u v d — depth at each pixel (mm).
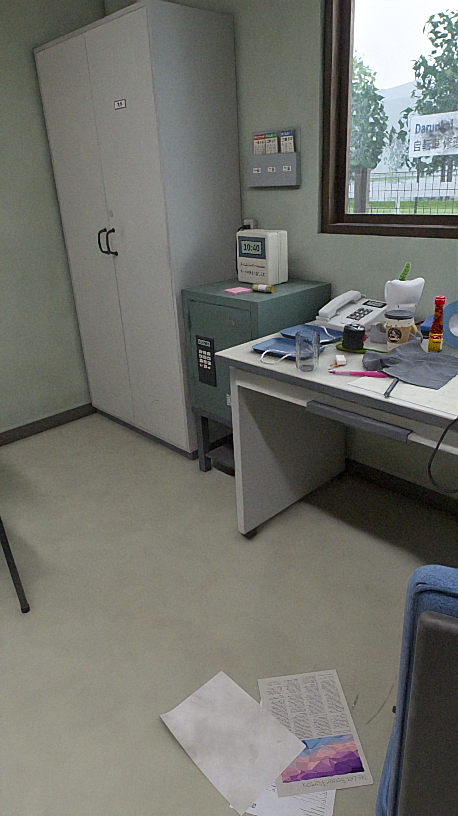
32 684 1433
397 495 2183
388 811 641
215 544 1946
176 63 1951
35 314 2729
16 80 2398
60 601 1716
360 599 1662
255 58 2057
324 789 1152
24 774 1214
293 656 1477
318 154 1991
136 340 2533
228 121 2177
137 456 2601
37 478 2450
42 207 2618
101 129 2227
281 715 1315
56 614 1664
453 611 453
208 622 1605
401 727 557
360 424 1345
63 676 1452
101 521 2113
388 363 1475
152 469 2476
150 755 1241
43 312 2756
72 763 1232
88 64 2157
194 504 2193
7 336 2658
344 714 1309
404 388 1320
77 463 2564
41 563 1894
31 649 1543
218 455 2370
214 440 2597
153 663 1478
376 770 1186
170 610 1657
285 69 1979
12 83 2390
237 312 1936
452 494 2022
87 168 2388
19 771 1221
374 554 1854
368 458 2261
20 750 1267
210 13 1996
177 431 2519
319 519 2057
